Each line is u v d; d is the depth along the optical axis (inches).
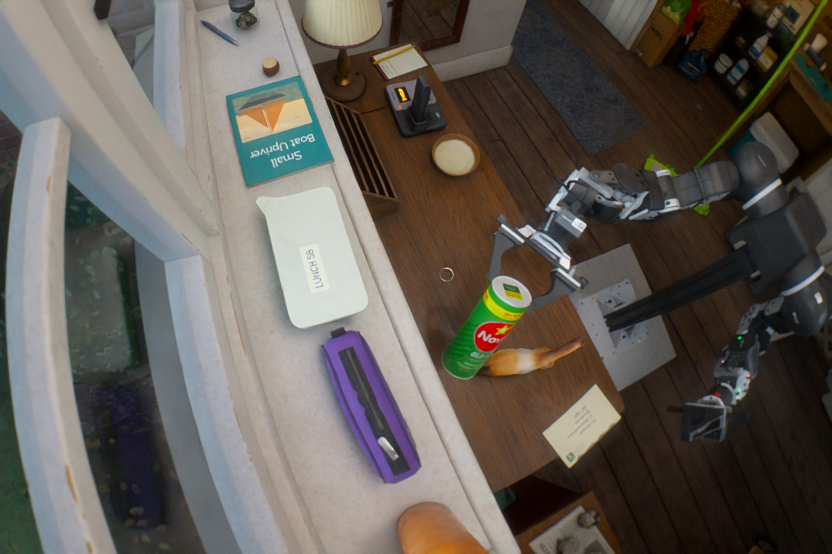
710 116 85.84
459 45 82.93
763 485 27.54
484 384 26.36
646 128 82.75
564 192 22.59
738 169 21.80
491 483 20.90
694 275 26.75
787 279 16.62
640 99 88.64
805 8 63.05
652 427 42.09
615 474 37.90
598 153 78.07
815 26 59.36
